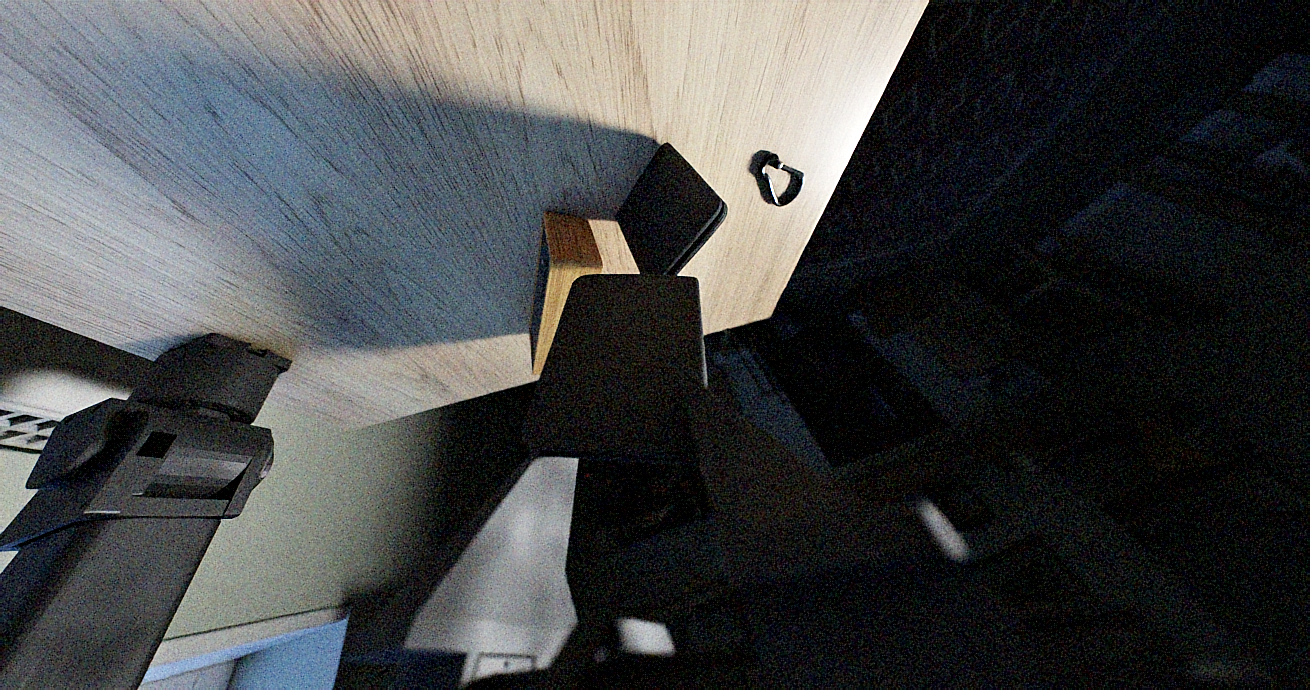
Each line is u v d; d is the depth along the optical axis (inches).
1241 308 64.34
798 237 13.78
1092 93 49.07
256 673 19.79
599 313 5.81
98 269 7.22
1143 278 68.74
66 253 6.82
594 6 6.21
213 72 5.47
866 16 7.76
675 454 3.98
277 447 19.77
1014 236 81.47
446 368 13.76
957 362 75.26
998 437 59.65
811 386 74.47
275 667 19.93
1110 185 74.89
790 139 9.84
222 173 6.54
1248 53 51.88
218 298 8.52
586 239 8.90
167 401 8.13
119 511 6.22
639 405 4.47
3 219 6.13
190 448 7.41
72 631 5.47
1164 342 74.19
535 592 3.65
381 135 6.82
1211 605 58.64
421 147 7.20
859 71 8.79
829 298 76.68
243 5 5.03
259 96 5.85
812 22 7.52
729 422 2.68
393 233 8.53
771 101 8.73
